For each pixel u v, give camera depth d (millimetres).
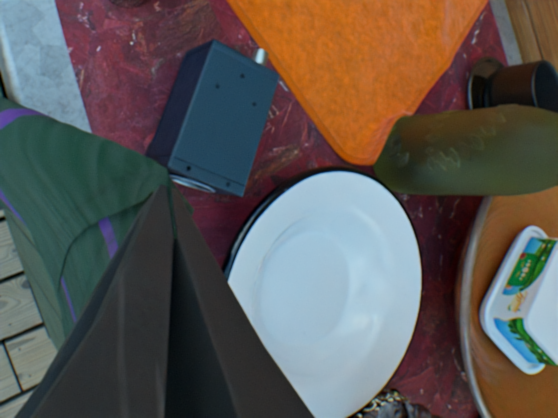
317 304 328
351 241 345
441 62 441
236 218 312
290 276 321
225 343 68
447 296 400
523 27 529
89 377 52
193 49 303
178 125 266
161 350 61
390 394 331
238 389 61
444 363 385
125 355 58
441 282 398
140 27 303
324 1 380
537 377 387
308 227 332
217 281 80
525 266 397
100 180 132
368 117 382
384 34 406
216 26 330
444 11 449
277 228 295
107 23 293
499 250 427
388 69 404
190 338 72
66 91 274
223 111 276
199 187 290
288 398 64
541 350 356
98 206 142
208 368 66
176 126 268
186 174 258
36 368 1106
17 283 1128
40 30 273
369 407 317
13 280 1125
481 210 337
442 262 403
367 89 387
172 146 260
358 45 390
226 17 335
